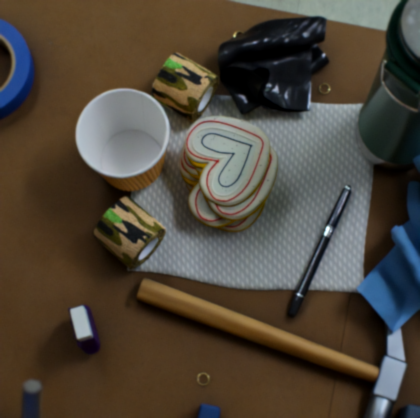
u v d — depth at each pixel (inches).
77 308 35.22
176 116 39.74
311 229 38.32
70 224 38.57
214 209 37.06
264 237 38.27
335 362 36.14
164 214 38.58
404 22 30.17
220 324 36.64
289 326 37.30
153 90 38.50
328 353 36.23
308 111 39.71
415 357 36.89
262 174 37.18
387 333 36.45
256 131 37.65
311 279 37.40
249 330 36.47
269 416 36.36
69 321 37.48
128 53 40.61
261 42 38.97
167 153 39.29
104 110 37.46
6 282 37.95
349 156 39.13
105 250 38.25
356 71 40.22
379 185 38.82
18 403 36.64
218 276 37.84
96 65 40.48
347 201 38.34
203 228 38.41
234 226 37.78
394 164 38.09
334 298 37.57
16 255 38.25
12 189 39.02
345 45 40.56
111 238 36.56
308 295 37.62
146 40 40.77
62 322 37.48
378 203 38.62
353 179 38.86
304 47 39.41
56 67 40.49
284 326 37.30
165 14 41.09
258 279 37.78
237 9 41.10
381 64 33.30
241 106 39.04
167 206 38.67
